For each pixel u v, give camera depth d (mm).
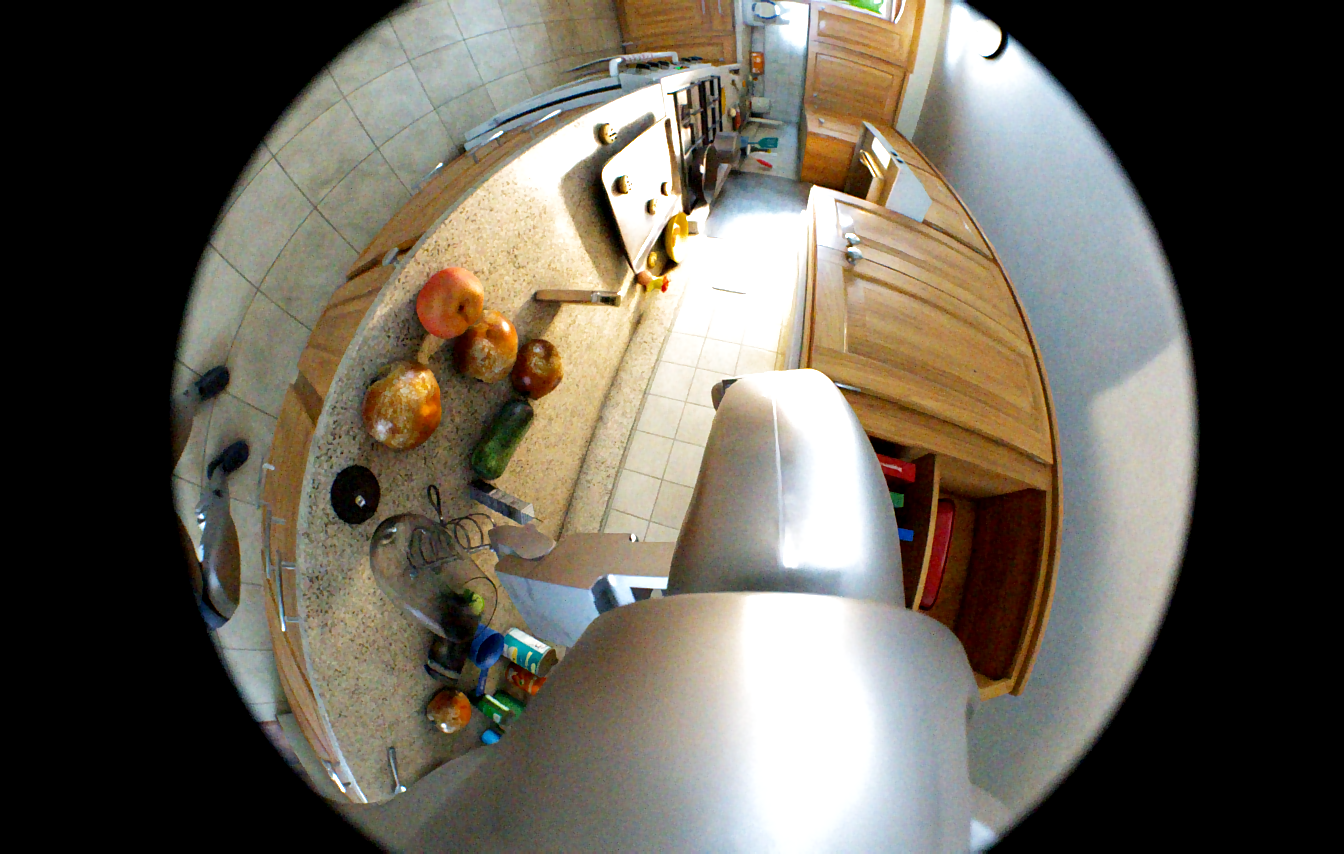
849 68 700
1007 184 423
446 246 225
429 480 295
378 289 253
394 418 193
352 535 173
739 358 809
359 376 172
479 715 355
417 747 156
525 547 73
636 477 736
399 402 196
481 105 492
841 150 858
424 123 344
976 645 378
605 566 60
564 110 498
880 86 731
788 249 934
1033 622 232
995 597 395
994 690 206
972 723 307
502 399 414
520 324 406
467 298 228
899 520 509
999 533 467
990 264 501
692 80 521
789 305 854
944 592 543
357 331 166
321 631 95
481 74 353
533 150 262
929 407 397
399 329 208
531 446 519
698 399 783
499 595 467
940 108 587
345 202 275
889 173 575
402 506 251
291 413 225
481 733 344
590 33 531
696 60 527
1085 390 299
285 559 130
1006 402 379
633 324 837
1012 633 280
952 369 413
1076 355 328
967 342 427
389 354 204
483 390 369
